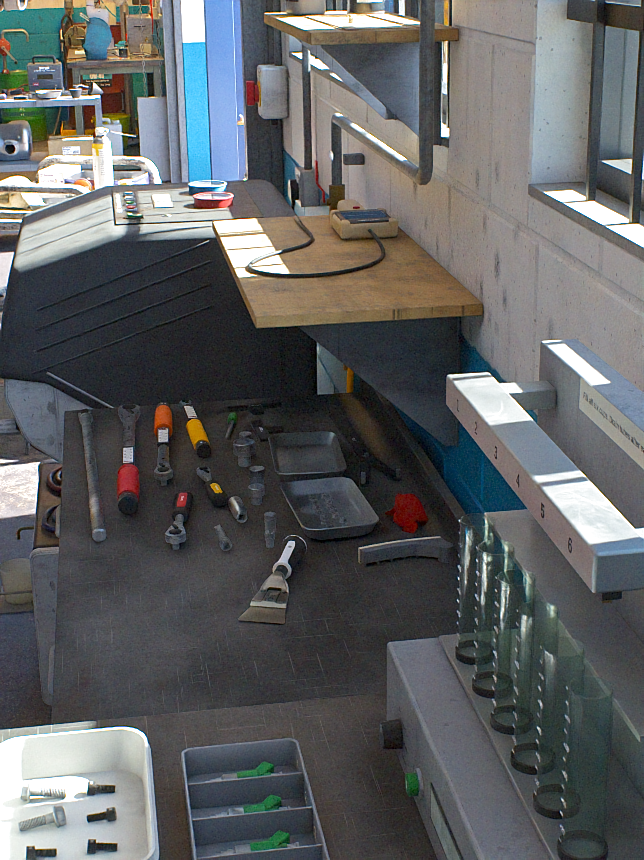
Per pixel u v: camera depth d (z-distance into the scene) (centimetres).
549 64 171.4
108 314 278.3
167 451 241.9
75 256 273.5
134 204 298.5
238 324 283.1
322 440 248.6
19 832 134.4
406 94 216.3
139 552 208.3
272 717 154.2
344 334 213.2
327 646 179.8
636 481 114.9
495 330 195.9
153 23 1189.1
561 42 170.8
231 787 137.3
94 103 802.9
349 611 189.0
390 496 227.4
